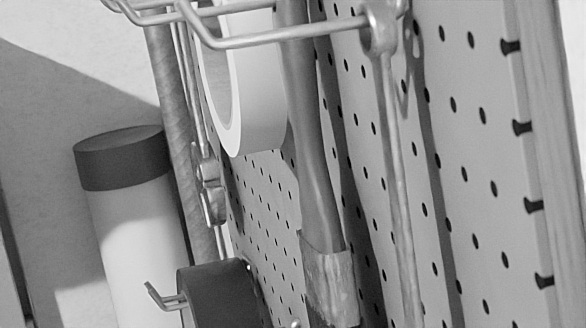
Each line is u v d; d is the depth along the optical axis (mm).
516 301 403
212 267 934
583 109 369
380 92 433
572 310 394
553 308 381
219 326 896
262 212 837
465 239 438
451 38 402
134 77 1444
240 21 597
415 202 486
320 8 555
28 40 1404
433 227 471
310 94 548
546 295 379
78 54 1422
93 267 1476
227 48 416
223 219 913
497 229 404
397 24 453
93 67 1429
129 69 1441
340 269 554
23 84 1412
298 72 543
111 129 1449
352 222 595
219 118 671
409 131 471
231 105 678
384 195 528
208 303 902
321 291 566
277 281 847
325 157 560
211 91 683
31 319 1441
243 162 863
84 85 1431
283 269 812
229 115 670
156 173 1363
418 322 448
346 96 548
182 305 926
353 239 602
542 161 381
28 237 1448
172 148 1182
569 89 375
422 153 462
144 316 1390
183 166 1182
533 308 390
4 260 1046
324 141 610
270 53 600
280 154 727
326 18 549
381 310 582
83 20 1416
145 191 1359
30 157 1431
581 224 389
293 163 697
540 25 372
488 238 414
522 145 367
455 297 466
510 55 360
